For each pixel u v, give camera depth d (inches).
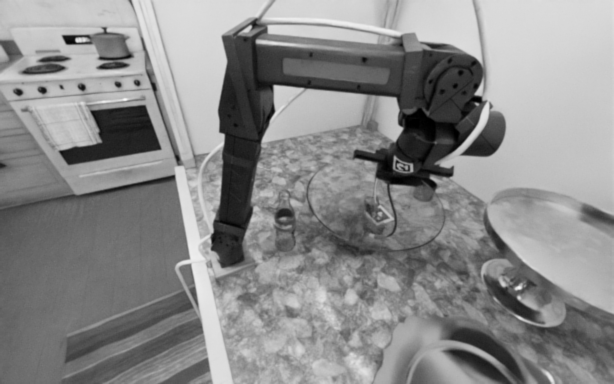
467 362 17.87
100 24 75.04
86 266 61.54
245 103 11.90
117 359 47.00
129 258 63.85
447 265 24.31
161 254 65.24
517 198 22.60
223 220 18.56
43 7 68.33
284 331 18.99
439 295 21.88
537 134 25.44
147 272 61.14
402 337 18.60
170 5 26.02
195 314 53.93
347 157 38.56
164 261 63.71
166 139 78.86
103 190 82.90
